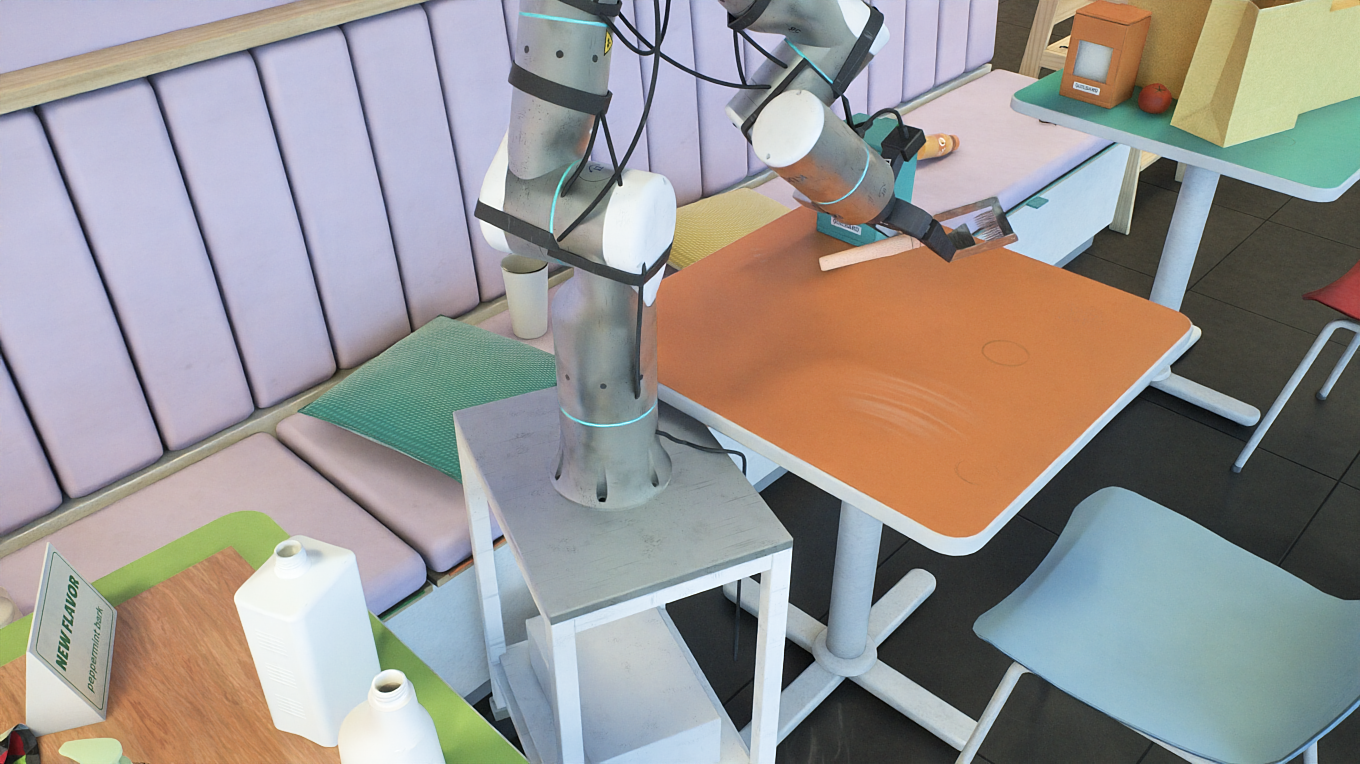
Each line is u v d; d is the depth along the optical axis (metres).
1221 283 3.270
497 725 1.936
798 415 1.493
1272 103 2.218
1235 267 3.347
